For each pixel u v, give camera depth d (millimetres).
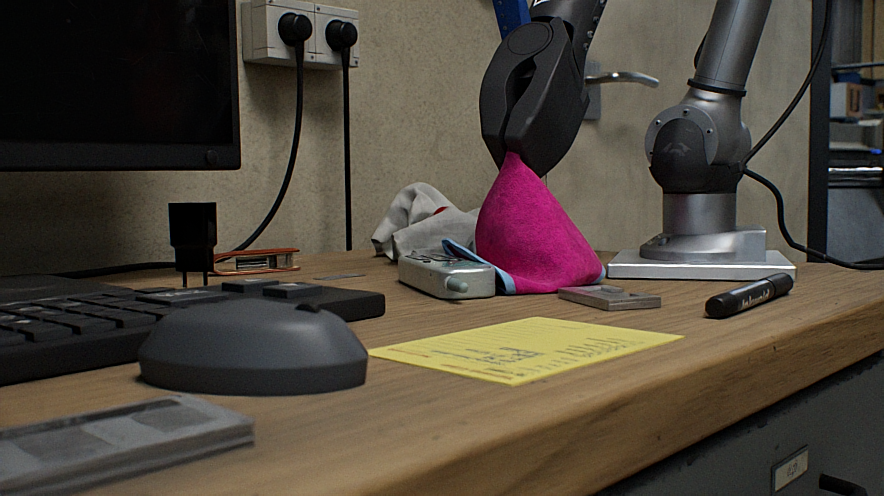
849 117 11734
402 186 1253
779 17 1815
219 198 1031
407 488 269
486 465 297
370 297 554
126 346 427
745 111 1732
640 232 1491
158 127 736
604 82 1328
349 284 738
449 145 1322
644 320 534
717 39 750
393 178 1239
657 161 749
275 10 1014
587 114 1355
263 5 1009
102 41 696
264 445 294
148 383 385
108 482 259
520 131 701
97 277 823
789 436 595
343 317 536
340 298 538
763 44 1771
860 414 706
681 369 402
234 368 360
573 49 752
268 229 1084
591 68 1357
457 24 1323
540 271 686
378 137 1214
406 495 269
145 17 722
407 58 1248
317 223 1141
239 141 798
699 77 764
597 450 349
